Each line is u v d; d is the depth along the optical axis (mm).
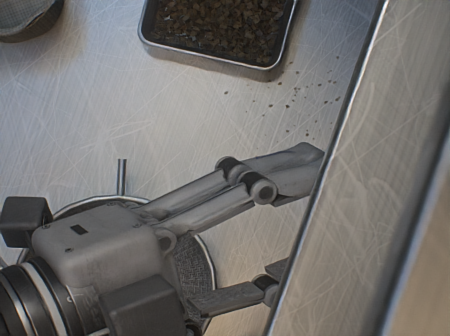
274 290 688
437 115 224
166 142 982
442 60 512
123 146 981
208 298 684
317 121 982
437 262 210
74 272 611
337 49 984
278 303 509
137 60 984
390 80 512
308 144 697
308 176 660
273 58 974
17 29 896
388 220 510
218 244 979
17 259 926
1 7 981
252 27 977
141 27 950
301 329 508
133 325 611
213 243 979
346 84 983
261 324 977
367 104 512
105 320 616
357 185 510
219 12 976
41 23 938
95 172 981
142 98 983
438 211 210
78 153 981
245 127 982
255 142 982
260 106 983
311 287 509
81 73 983
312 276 509
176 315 620
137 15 985
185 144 981
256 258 978
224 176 671
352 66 984
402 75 512
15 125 982
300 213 980
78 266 611
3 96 983
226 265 978
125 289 621
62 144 981
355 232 510
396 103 512
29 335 607
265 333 510
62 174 980
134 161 981
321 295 509
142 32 954
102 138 982
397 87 512
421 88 512
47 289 616
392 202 510
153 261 628
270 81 983
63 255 613
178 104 983
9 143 981
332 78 984
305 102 983
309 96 983
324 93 983
